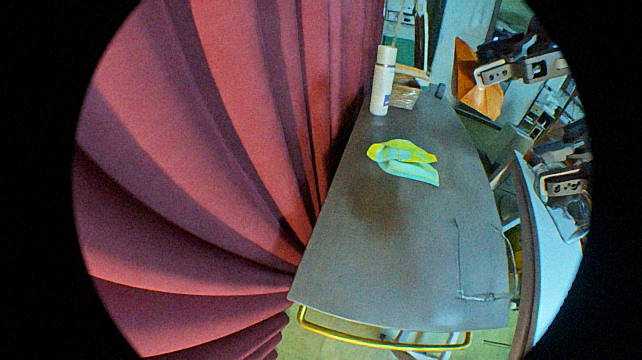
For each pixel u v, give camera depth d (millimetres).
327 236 236
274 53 201
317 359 493
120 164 61
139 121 61
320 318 641
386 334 565
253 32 116
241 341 243
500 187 1093
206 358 126
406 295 173
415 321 148
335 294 182
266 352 365
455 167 318
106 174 57
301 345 542
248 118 184
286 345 536
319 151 553
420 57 823
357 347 533
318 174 657
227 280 166
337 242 229
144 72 51
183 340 91
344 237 234
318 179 686
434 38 1425
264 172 272
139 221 74
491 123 1793
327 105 429
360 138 380
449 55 1415
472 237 213
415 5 631
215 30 90
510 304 458
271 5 139
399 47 1894
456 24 1060
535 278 115
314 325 194
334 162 754
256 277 258
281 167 282
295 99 297
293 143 367
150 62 51
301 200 419
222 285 154
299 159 417
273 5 141
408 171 310
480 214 238
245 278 217
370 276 196
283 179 306
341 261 211
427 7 1292
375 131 399
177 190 114
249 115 181
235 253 284
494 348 336
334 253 219
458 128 428
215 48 104
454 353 412
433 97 583
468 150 358
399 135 389
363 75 1013
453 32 1158
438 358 342
